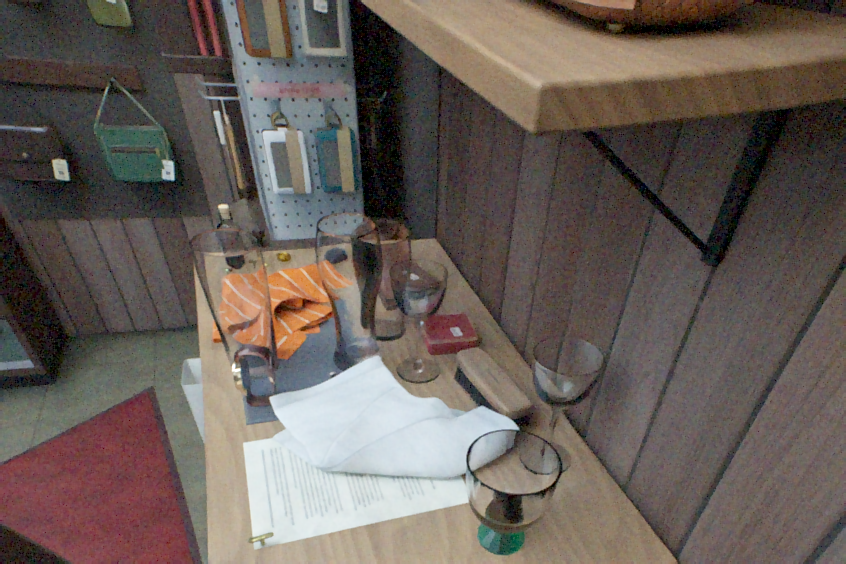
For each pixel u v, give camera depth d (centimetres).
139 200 215.1
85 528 169.3
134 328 244.7
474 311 96.0
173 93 198.8
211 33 106.2
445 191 107.5
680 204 51.2
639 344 59.5
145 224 220.9
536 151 73.1
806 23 35.4
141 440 196.9
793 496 45.3
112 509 174.7
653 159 53.4
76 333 239.7
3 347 214.5
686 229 45.2
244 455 68.3
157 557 162.6
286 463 67.5
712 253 47.4
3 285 194.2
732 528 51.9
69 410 207.3
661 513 61.2
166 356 234.4
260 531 60.0
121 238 221.7
